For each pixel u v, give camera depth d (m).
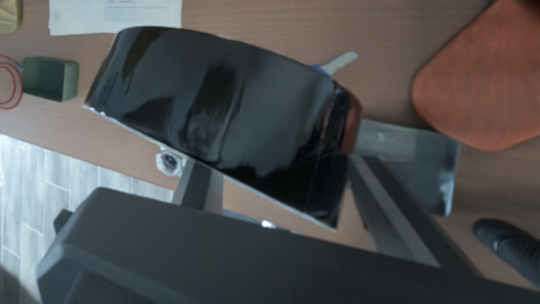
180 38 0.109
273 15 0.293
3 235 1.722
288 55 0.284
